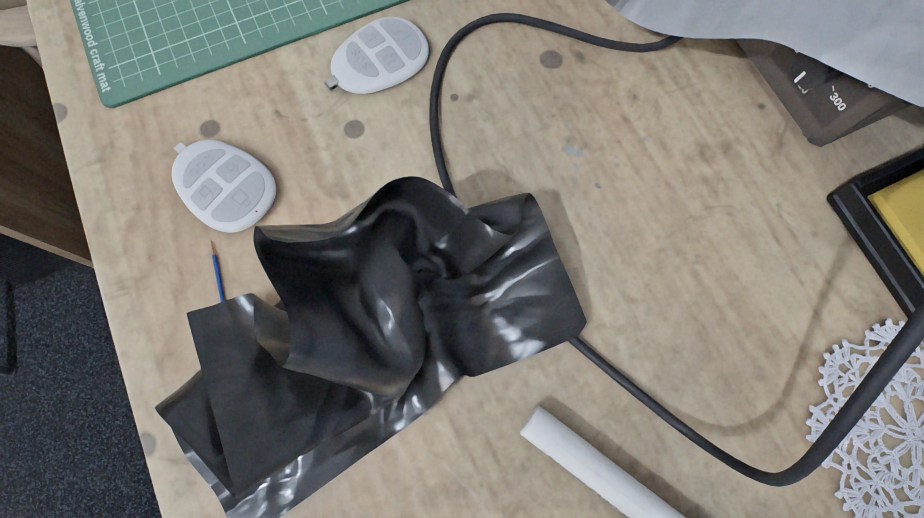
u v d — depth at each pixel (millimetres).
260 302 211
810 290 249
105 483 1021
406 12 287
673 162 266
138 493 1018
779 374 236
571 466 209
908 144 275
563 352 236
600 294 244
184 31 275
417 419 225
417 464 220
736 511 219
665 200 260
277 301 238
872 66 195
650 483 221
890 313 247
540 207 256
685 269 250
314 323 169
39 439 1040
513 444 223
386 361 187
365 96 271
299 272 190
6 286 1127
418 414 220
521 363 234
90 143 257
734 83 282
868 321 245
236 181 243
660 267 249
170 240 244
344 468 211
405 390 204
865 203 242
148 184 252
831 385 236
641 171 264
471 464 220
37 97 1112
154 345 230
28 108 1060
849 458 225
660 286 247
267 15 280
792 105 263
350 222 186
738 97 279
